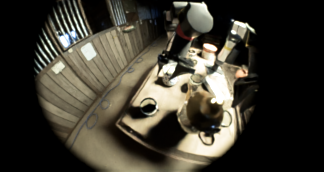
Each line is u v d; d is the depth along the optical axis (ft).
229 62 4.401
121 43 5.486
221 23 9.210
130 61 7.420
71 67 2.422
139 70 6.167
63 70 2.116
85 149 1.502
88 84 3.475
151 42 11.256
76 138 1.843
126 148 1.941
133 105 1.339
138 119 1.100
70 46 2.063
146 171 1.059
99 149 1.719
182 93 1.364
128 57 7.013
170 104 1.238
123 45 5.559
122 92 4.600
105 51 4.343
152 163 1.351
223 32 9.080
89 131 2.418
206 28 0.287
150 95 1.475
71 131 2.056
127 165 1.273
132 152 1.795
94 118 3.125
